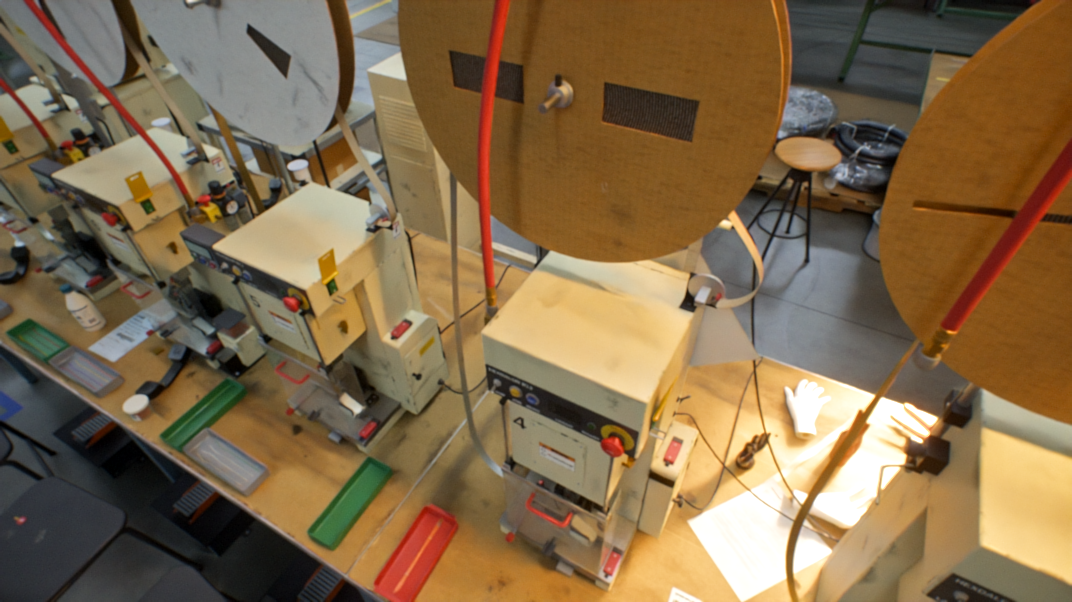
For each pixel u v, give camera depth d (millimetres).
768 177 3858
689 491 1567
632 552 1452
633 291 1054
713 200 816
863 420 967
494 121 930
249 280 1353
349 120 3139
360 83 5443
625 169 859
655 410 980
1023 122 586
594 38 758
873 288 3228
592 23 747
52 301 2192
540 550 1461
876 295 3187
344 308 1432
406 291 1565
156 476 2493
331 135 3021
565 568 1406
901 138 3698
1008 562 706
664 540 1472
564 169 917
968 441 856
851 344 2933
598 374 915
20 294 2225
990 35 5851
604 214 932
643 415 899
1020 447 805
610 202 911
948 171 646
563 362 935
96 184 1559
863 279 3284
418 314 1601
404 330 1544
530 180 968
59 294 2220
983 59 574
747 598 1368
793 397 1749
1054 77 554
